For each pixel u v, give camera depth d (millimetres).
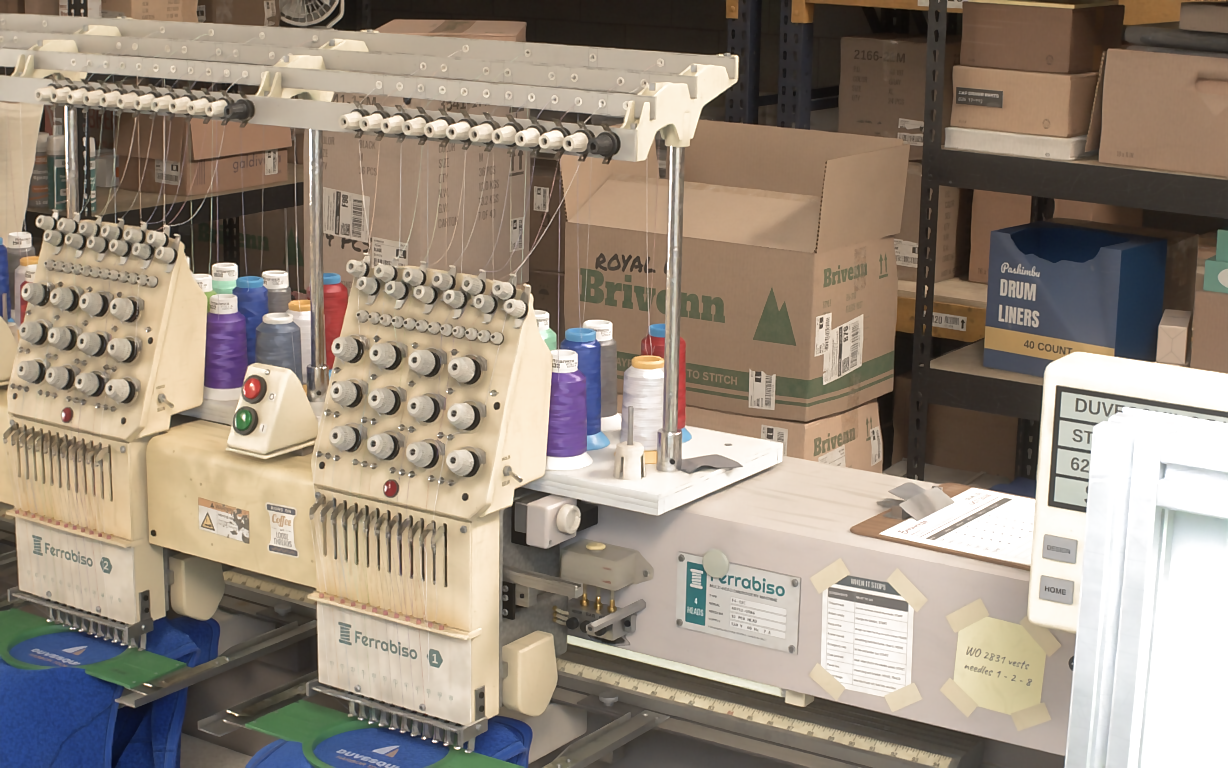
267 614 2668
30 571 2546
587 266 4085
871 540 2141
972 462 6638
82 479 2460
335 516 2220
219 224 7494
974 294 5964
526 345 2158
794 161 4203
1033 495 4385
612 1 7775
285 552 2322
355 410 2232
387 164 4539
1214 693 1191
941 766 2205
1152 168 3865
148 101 2440
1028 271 4082
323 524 2258
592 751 2275
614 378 2426
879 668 2142
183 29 2671
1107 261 3966
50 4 5651
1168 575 1182
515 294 2148
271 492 2317
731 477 2300
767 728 2311
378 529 2263
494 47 2407
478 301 2150
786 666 2204
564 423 2252
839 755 2265
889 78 6054
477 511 2133
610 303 4069
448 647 2189
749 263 3886
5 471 2569
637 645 2306
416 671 2220
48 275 2508
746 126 4251
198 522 2391
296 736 2277
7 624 2584
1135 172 3847
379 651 2244
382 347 2191
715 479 2271
